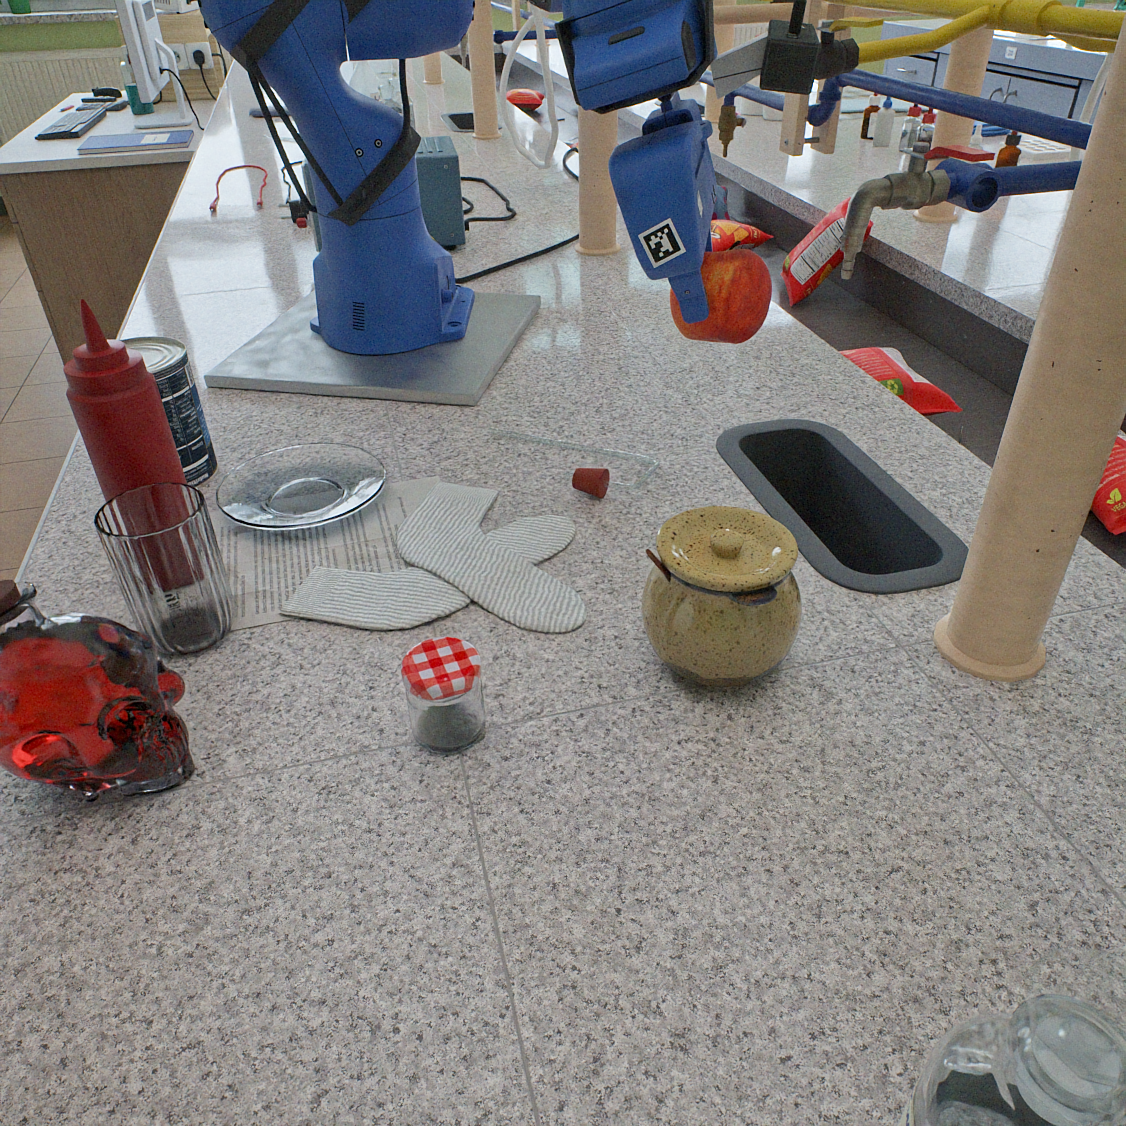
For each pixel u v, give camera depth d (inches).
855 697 22.05
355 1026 15.65
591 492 29.60
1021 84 138.94
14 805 19.79
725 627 20.57
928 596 25.28
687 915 17.29
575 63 20.48
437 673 19.83
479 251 53.09
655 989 16.10
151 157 103.20
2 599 17.54
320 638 24.27
